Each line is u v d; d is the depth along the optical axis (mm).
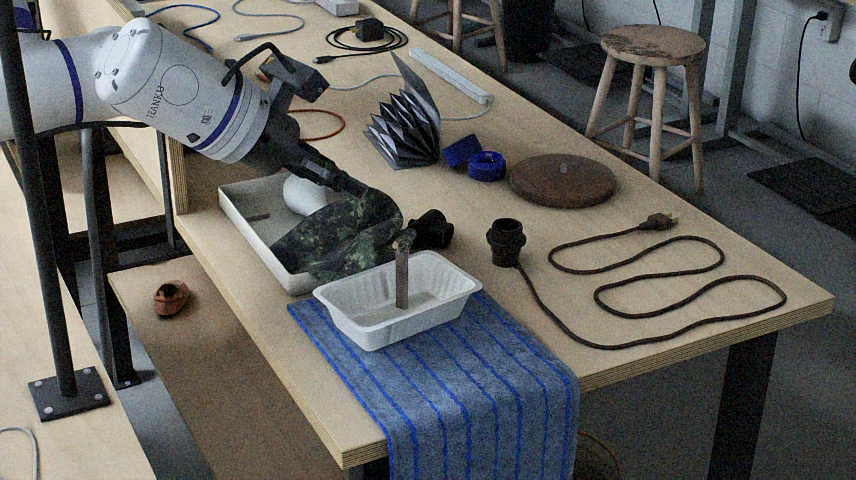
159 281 2461
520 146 1745
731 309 1342
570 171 1617
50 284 1103
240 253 1441
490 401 1171
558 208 1564
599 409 2579
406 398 1173
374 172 1656
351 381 1198
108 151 3018
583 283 1389
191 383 2138
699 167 3494
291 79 1277
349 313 1302
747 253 1461
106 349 1965
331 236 1420
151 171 1608
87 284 3022
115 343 2580
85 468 1077
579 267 1423
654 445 2469
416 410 1152
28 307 1323
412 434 1131
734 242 1486
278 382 2145
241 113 1243
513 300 1352
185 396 2103
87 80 1264
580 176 1603
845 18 3618
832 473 2397
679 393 2636
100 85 1203
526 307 1339
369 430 1133
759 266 1432
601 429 2515
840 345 2821
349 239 1430
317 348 1258
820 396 2634
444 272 1334
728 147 3867
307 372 1218
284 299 1347
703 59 3900
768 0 3902
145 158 1625
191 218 1522
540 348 1257
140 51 1171
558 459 1242
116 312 2546
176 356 2215
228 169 1658
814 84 3796
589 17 4863
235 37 2150
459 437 1157
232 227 1502
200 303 2386
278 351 1252
